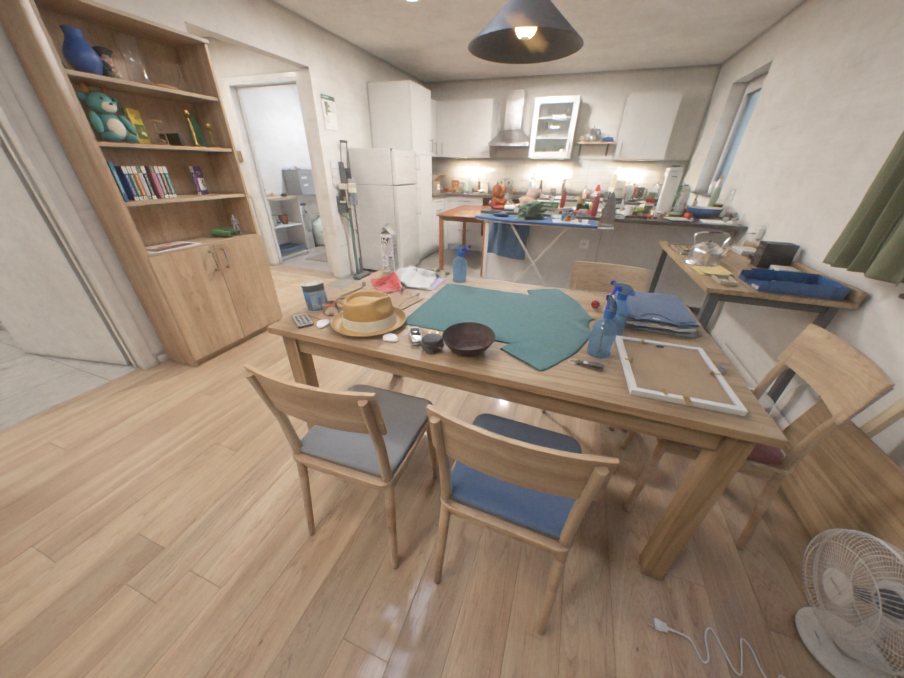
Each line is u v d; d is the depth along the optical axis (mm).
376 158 3605
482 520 881
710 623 1035
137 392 2012
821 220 1844
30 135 1576
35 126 1593
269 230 4324
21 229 1828
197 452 1606
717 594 1107
